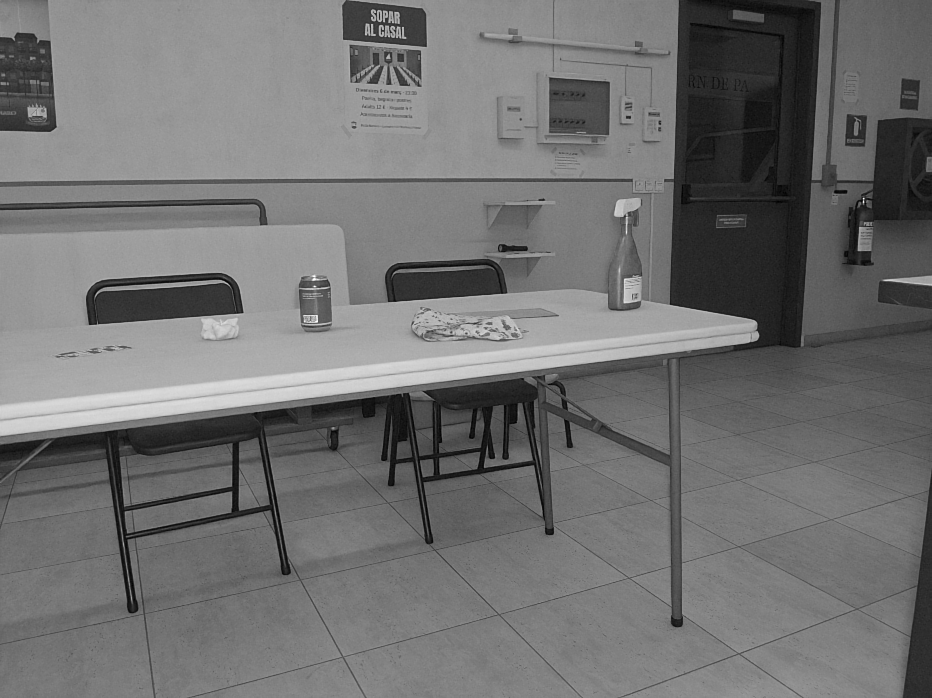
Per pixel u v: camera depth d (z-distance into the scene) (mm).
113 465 1960
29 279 2823
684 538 2271
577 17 3981
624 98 4162
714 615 1844
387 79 3594
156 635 1787
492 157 3902
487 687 1585
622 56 4142
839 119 4954
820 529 2310
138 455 3093
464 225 3897
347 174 3589
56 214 3084
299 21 3376
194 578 2065
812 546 2198
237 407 1216
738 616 1837
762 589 1962
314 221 3557
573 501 2567
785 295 5119
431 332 1558
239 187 3384
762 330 5105
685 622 1817
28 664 1669
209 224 3355
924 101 5302
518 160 3970
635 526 2361
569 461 2960
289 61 3386
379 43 3548
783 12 4705
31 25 2931
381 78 3581
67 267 2878
